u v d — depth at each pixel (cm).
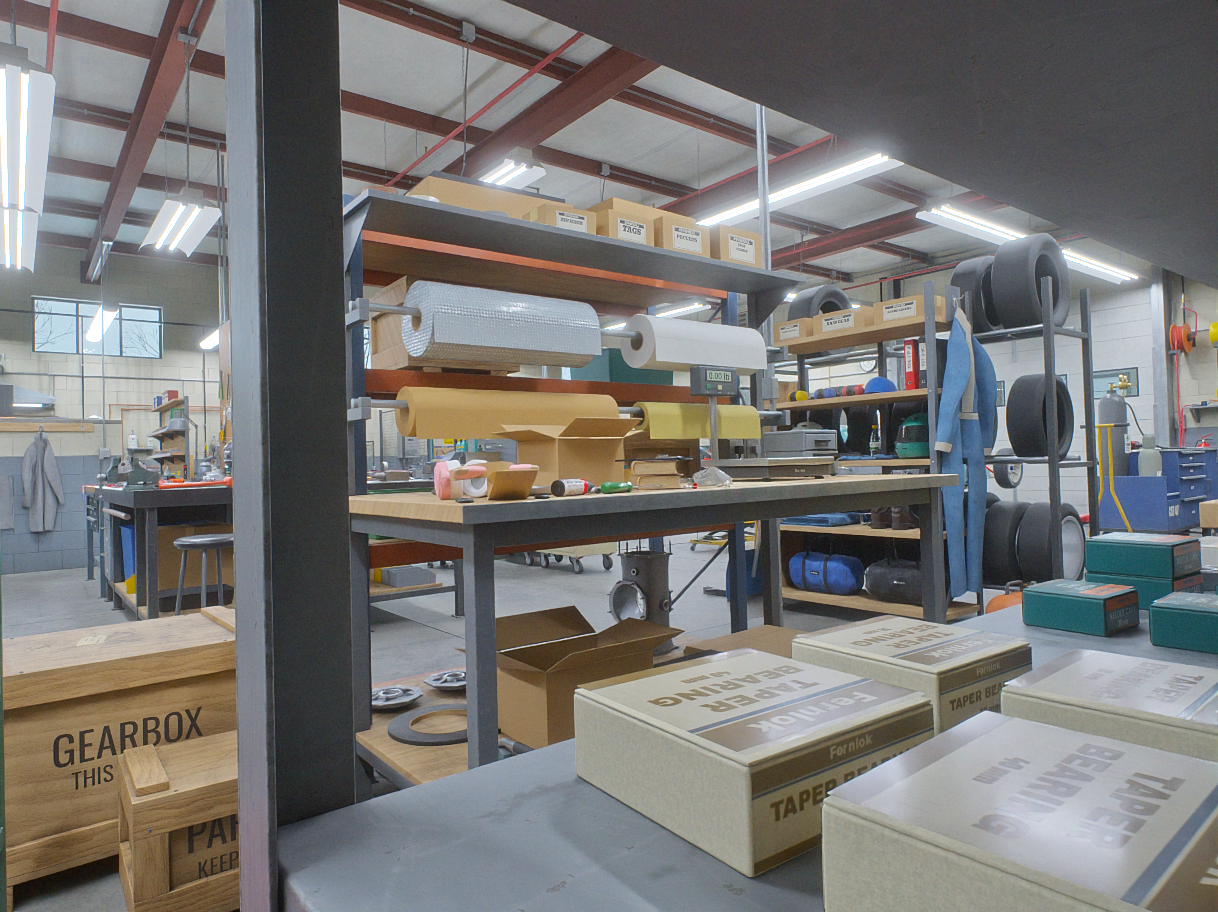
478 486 187.0
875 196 956.3
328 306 26.8
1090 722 25.5
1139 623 49.5
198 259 1125.1
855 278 1349.6
